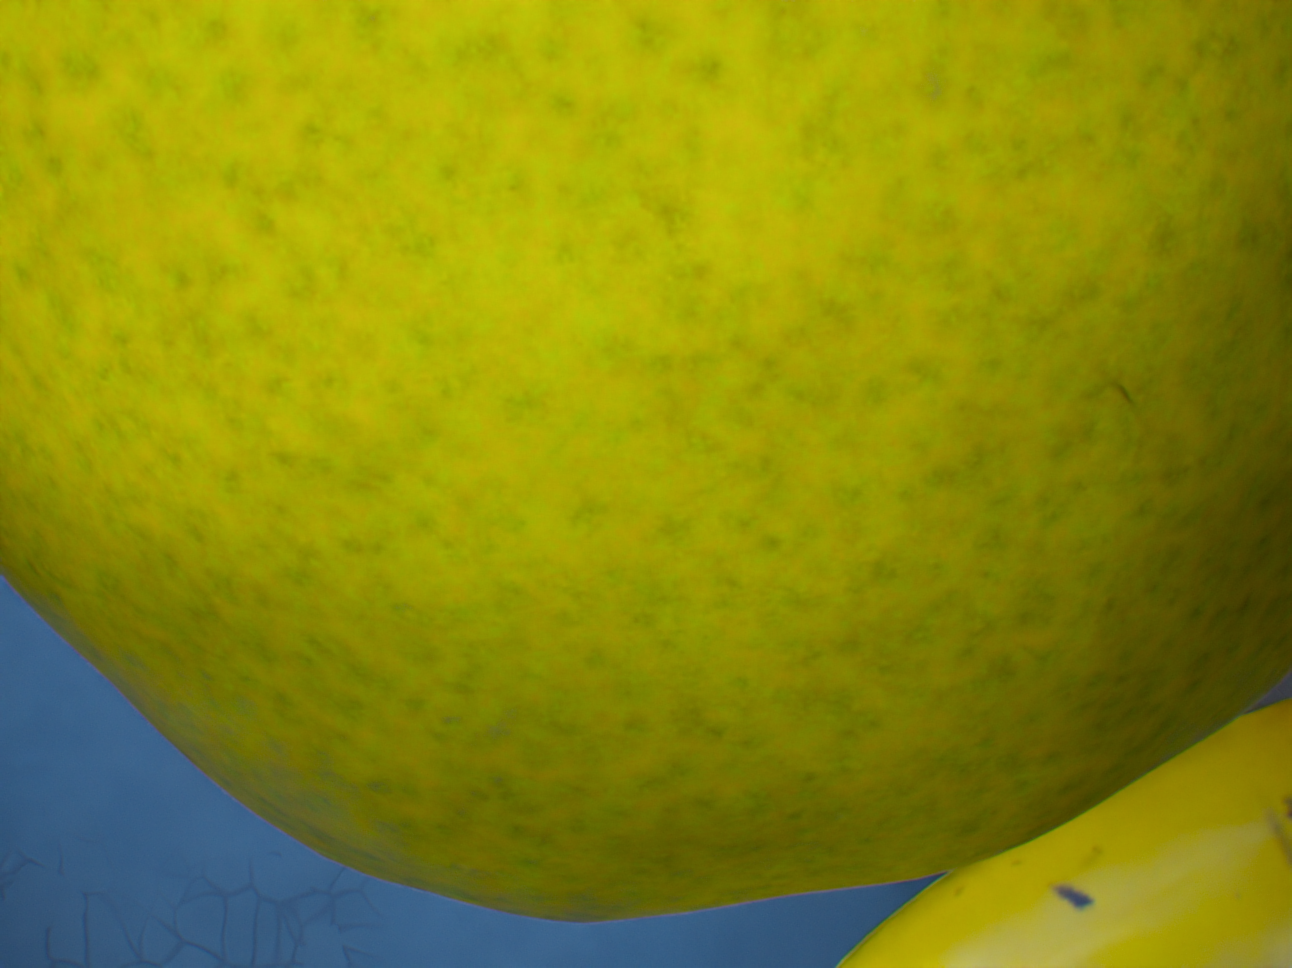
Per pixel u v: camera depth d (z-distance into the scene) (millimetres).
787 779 115
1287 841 253
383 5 99
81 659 303
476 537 106
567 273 101
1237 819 256
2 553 121
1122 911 256
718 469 105
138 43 101
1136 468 109
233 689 116
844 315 102
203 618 113
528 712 112
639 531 106
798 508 106
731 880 122
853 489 106
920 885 290
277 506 107
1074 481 108
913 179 101
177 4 100
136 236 104
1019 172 101
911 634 110
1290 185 107
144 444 108
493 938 294
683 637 109
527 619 108
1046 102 101
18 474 115
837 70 99
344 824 121
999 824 121
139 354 106
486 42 99
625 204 101
